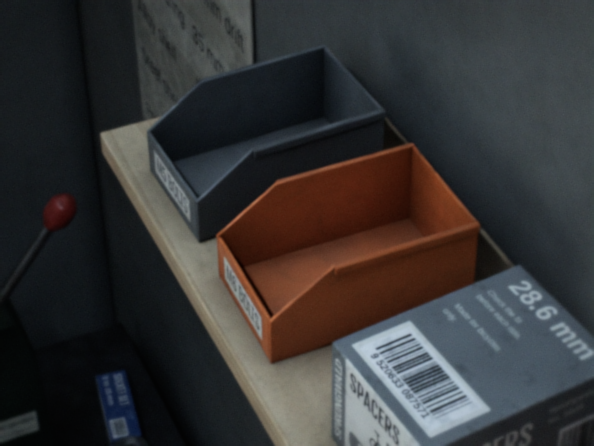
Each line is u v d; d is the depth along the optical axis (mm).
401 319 977
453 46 1157
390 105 1302
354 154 1198
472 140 1171
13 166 2459
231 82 1232
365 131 1189
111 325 2761
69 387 2480
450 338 963
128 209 2394
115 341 2563
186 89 1869
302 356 1080
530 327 969
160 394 2561
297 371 1068
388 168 1151
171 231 1190
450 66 1172
